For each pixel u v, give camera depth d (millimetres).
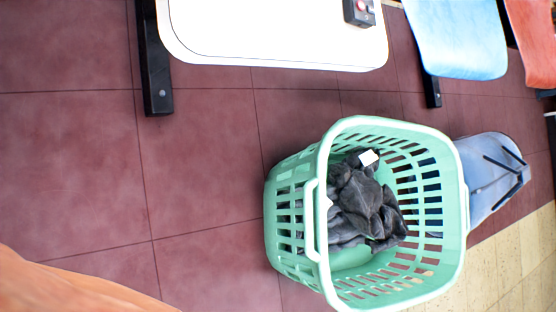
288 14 558
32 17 771
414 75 1552
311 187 832
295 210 944
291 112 1162
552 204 2446
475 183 1322
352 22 620
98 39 855
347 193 1069
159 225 904
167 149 933
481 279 1753
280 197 1004
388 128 1023
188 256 938
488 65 924
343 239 1164
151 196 900
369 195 1072
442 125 1641
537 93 2425
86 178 818
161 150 924
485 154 1438
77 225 798
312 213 830
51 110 786
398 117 1460
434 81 1558
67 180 795
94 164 831
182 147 956
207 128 999
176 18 456
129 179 874
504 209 1952
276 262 1035
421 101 1562
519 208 2077
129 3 903
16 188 733
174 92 955
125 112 881
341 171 1079
